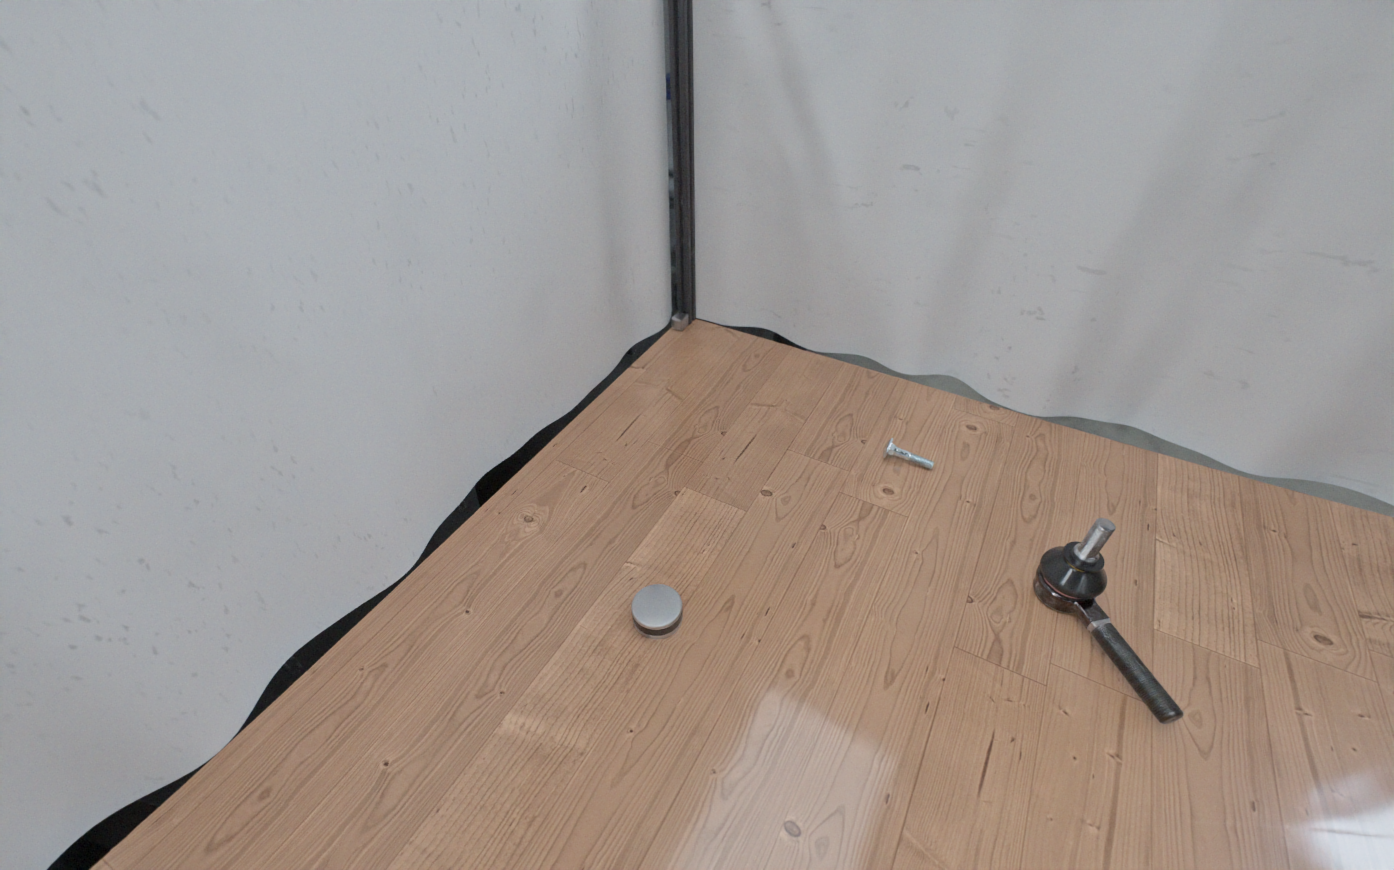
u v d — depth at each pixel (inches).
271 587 19.34
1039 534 24.33
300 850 16.78
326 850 16.76
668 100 66.47
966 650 20.79
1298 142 20.54
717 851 16.63
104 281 13.51
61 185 12.50
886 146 26.06
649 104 27.69
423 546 24.02
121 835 49.35
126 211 13.29
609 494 26.10
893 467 27.09
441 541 34.65
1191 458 78.44
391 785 17.90
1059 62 22.02
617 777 18.01
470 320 23.19
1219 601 22.08
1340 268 21.79
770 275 32.86
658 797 17.61
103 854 47.01
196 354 15.29
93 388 13.94
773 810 17.34
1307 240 21.83
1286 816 17.26
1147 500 25.56
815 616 21.81
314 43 15.52
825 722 19.11
